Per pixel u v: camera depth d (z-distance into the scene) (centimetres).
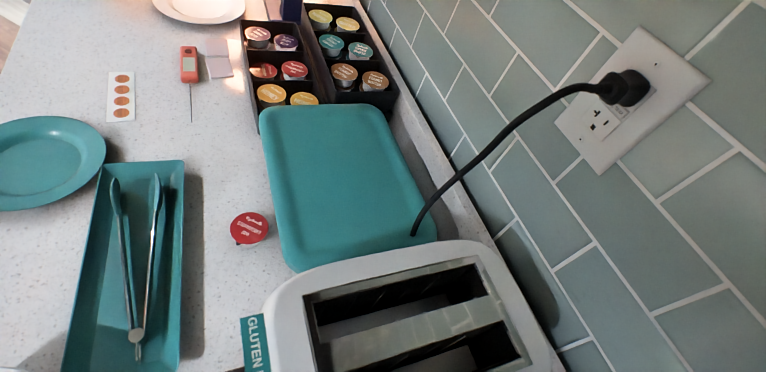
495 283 35.6
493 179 52.5
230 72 73.7
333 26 85.3
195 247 49.7
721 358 29.5
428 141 60.7
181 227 48.9
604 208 37.5
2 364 37.2
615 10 34.8
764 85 25.9
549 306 45.0
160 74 69.0
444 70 61.0
